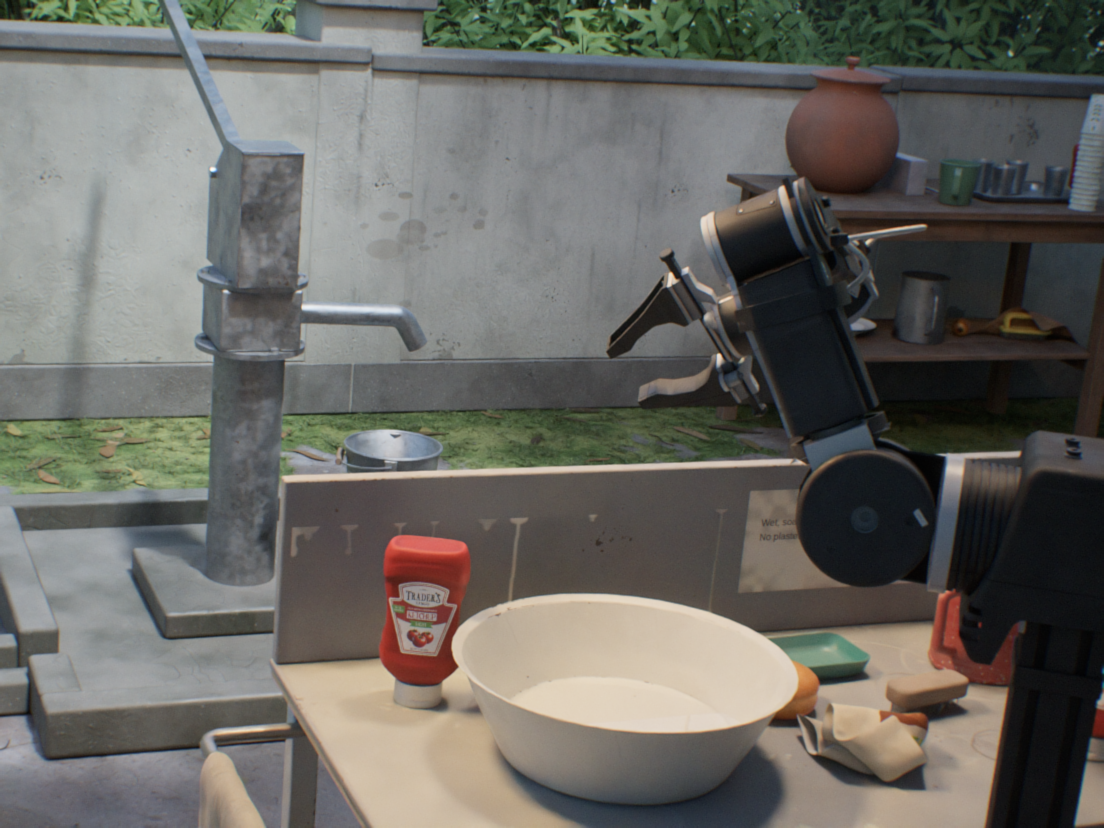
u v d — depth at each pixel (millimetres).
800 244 1430
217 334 3986
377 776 1798
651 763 1733
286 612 2009
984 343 5984
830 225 1482
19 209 5330
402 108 5612
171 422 5615
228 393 4046
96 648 3938
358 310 4125
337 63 5507
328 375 5776
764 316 1431
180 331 5589
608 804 1782
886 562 1417
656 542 2137
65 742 3527
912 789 1863
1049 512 1375
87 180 5370
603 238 5960
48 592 4203
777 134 6059
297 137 5538
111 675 3819
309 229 5631
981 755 1950
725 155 6019
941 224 5623
